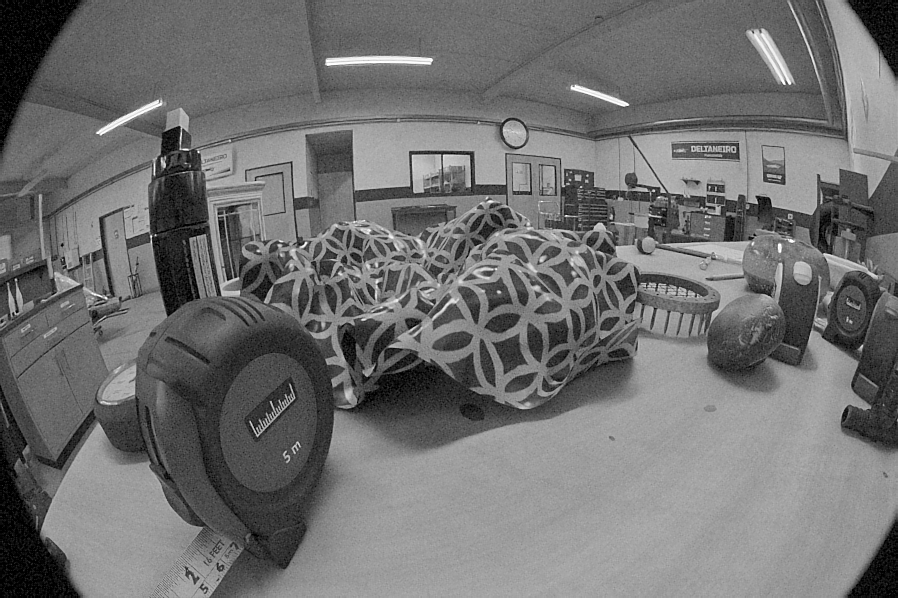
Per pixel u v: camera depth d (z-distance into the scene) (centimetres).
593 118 696.3
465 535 7.1
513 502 8.2
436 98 553.8
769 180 315.8
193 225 8.5
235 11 150.9
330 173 729.9
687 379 13.4
